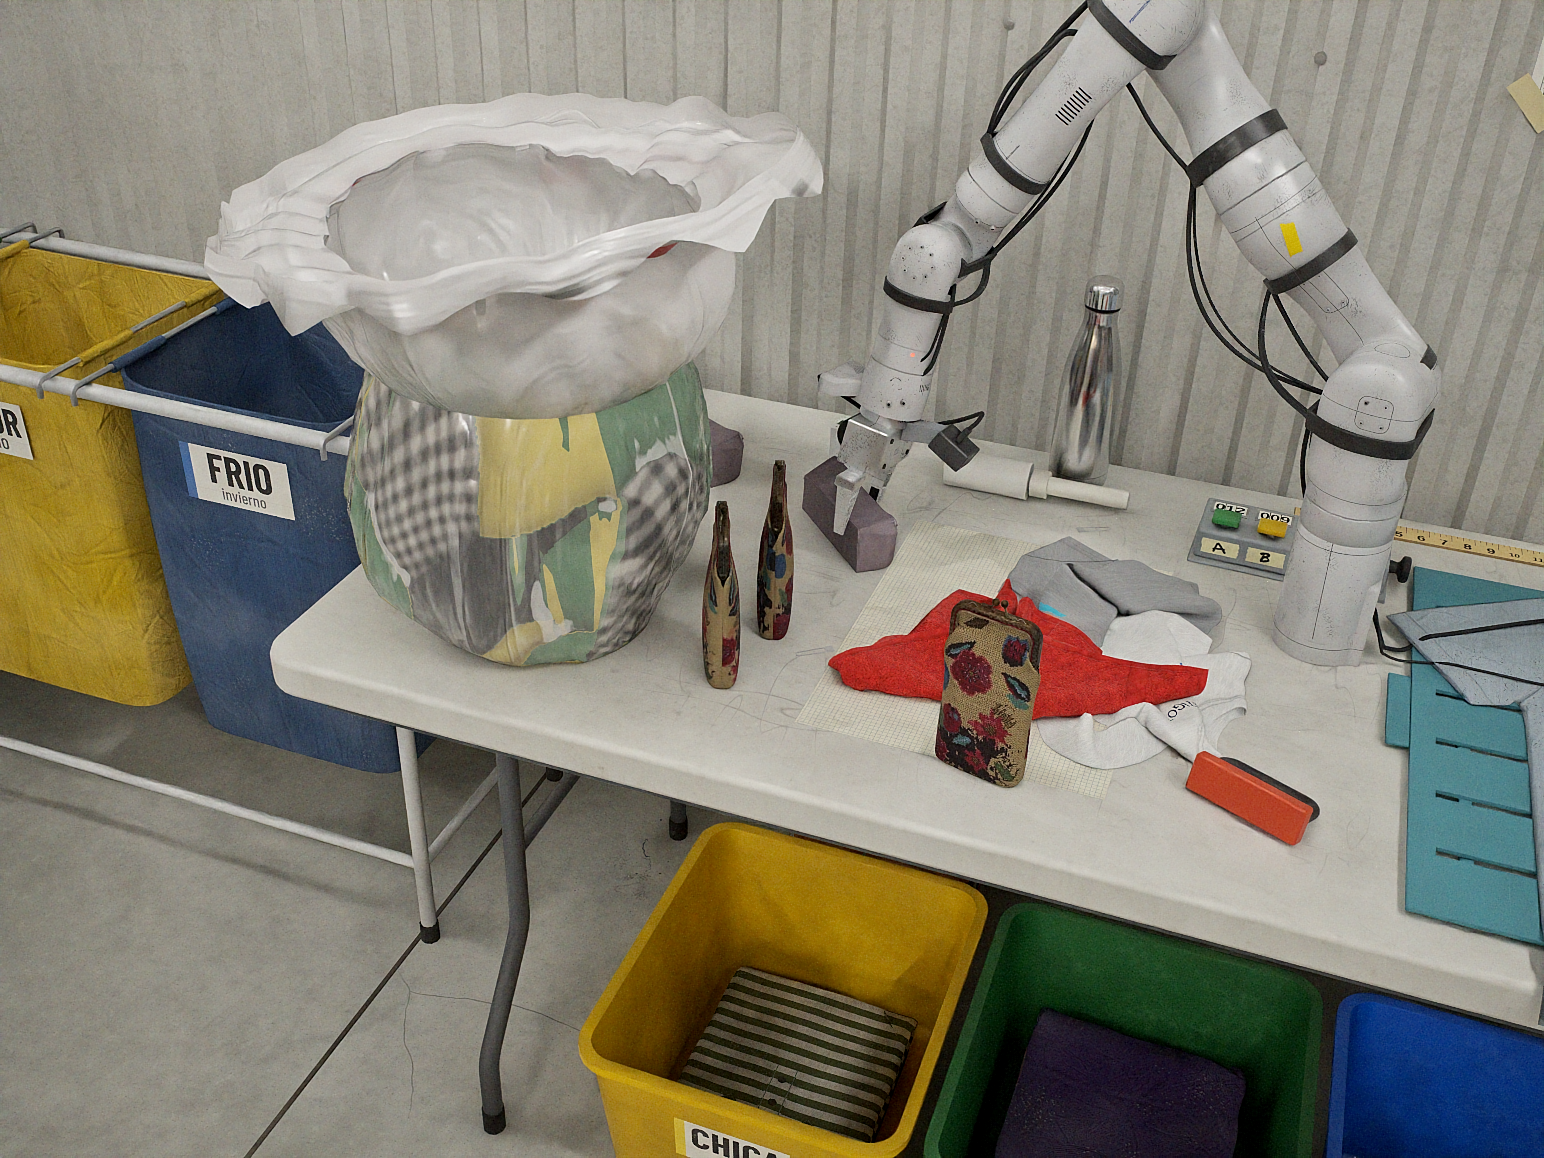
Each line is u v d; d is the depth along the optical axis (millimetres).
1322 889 1296
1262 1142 1877
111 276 2284
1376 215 1708
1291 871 1314
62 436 2024
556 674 1523
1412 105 1651
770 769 1408
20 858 2335
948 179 1856
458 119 1645
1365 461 1451
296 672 1528
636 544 1468
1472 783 1405
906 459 1933
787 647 1575
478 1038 2069
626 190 1591
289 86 2122
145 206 2305
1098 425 1806
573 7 1922
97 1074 2000
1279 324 1805
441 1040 2065
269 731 2185
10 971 2144
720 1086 1934
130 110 2229
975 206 1532
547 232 1633
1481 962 1231
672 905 1953
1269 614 1655
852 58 1824
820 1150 1683
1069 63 1446
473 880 2324
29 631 2251
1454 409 1783
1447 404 1783
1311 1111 1703
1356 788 1411
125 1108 1957
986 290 1910
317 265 1339
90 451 2034
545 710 1473
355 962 2178
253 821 2421
